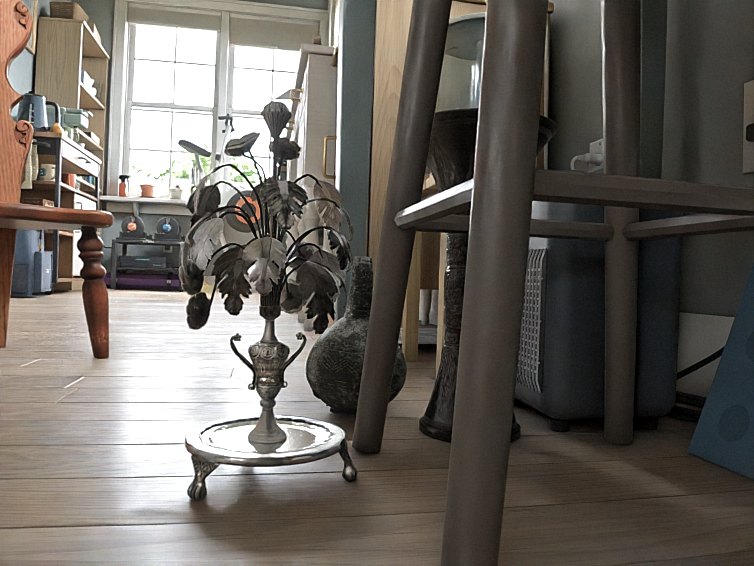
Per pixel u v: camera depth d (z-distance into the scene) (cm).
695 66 78.2
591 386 56.3
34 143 290.0
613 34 48.9
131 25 453.7
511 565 30.1
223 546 31.2
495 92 26.9
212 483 40.7
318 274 40.4
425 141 46.5
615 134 50.0
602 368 56.5
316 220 152.1
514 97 26.5
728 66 72.3
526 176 26.4
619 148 50.0
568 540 33.2
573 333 55.9
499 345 25.5
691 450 50.5
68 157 310.9
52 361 90.2
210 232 37.5
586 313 56.1
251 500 37.9
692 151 78.6
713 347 71.9
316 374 60.5
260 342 42.4
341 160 69.4
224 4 455.2
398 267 47.2
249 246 38.2
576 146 108.9
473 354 25.7
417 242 103.7
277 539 32.3
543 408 57.5
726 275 72.2
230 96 470.2
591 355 56.3
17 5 107.0
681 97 80.9
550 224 50.1
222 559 29.8
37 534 31.4
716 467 47.2
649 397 57.3
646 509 38.0
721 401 49.5
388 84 108.6
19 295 263.3
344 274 45.1
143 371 84.5
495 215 26.1
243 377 82.8
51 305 221.0
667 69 83.9
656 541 33.2
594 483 43.0
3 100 104.8
